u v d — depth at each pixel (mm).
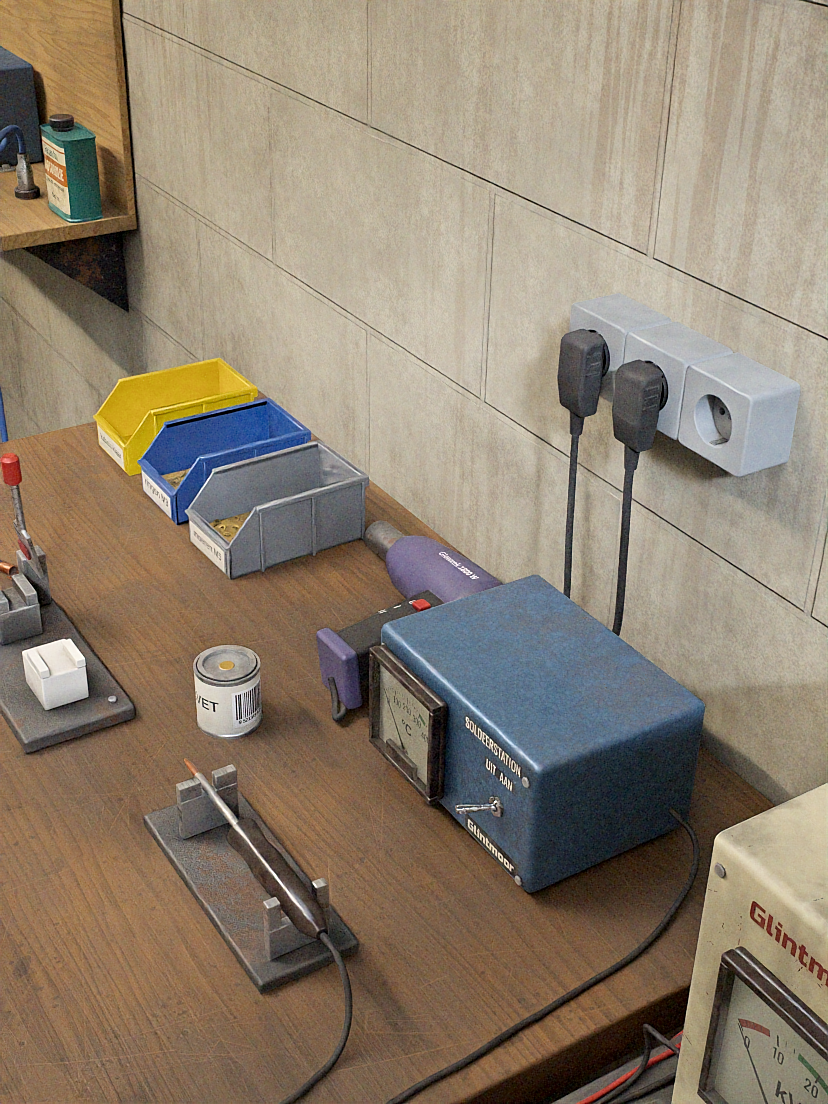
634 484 1271
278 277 1763
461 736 1123
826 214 1008
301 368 1774
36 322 2662
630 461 1161
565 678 1133
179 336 2085
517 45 1251
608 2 1140
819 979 732
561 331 1304
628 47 1134
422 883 1122
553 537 1401
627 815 1120
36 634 1367
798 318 1055
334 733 1278
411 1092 953
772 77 1017
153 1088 956
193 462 1662
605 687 1124
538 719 1088
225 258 1880
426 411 1544
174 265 2032
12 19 2294
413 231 1473
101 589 1468
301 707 1309
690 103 1092
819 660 1130
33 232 2025
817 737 1154
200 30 1769
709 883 792
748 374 1083
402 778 1228
